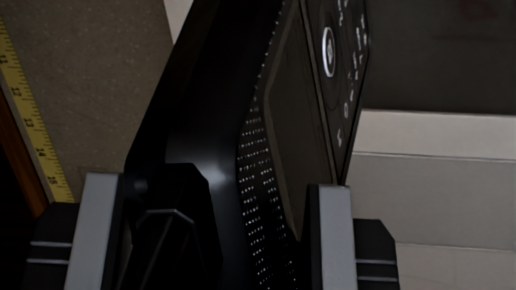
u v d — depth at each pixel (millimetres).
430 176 743
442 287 845
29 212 2428
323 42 249
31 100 790
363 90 285
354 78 277
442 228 793
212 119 192
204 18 221
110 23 728
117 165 821
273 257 207
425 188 755
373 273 203
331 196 211
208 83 199
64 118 797
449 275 834
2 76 780
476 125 702
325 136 247
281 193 214
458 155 720
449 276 835
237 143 189
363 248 208
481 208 764
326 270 197
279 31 214
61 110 792
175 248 177
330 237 203
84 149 816
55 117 798
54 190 853
